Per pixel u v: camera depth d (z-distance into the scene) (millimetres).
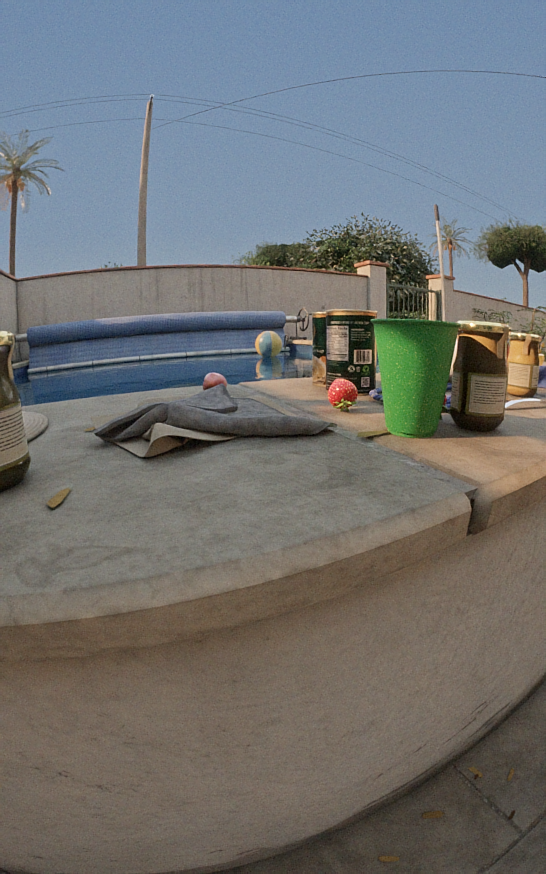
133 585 131
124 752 167
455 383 337
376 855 379
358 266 4774
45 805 151
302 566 155
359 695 245
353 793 357
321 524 177
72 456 277
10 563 131
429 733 373
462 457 264
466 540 240
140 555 149
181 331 3505
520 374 514
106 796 173
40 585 120
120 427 327
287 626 187
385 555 174
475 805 448
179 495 210
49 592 118
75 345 3079
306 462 262
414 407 303
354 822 470
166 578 136
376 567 174
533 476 233
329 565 160
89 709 149
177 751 184
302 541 162
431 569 230
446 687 325
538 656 530
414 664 266
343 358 514
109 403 508
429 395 297
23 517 173
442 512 191
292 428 315
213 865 321
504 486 218
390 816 480
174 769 189
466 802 465
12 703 128
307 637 196
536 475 235
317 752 255
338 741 262
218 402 365
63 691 140
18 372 2634
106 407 479
